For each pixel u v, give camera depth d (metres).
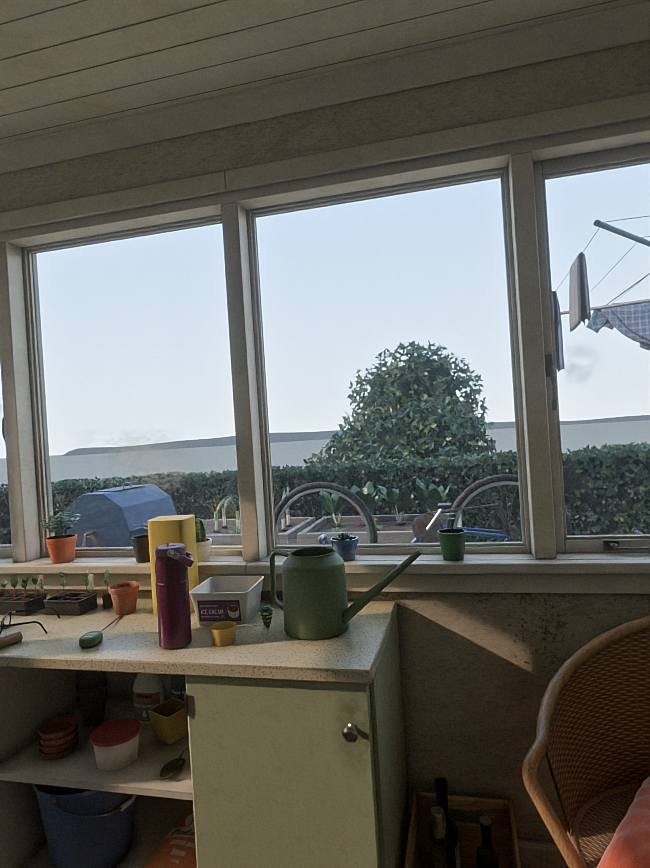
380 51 1.508
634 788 1.284
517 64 1.510
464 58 1.524
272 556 1.482
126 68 1.513
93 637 1.395
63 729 1.532
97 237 1.922
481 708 1.570
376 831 1.179
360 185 1.660
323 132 1.648
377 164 1.604
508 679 1.551
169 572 1.344
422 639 1.606
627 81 1.453
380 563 1.592
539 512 1.526
